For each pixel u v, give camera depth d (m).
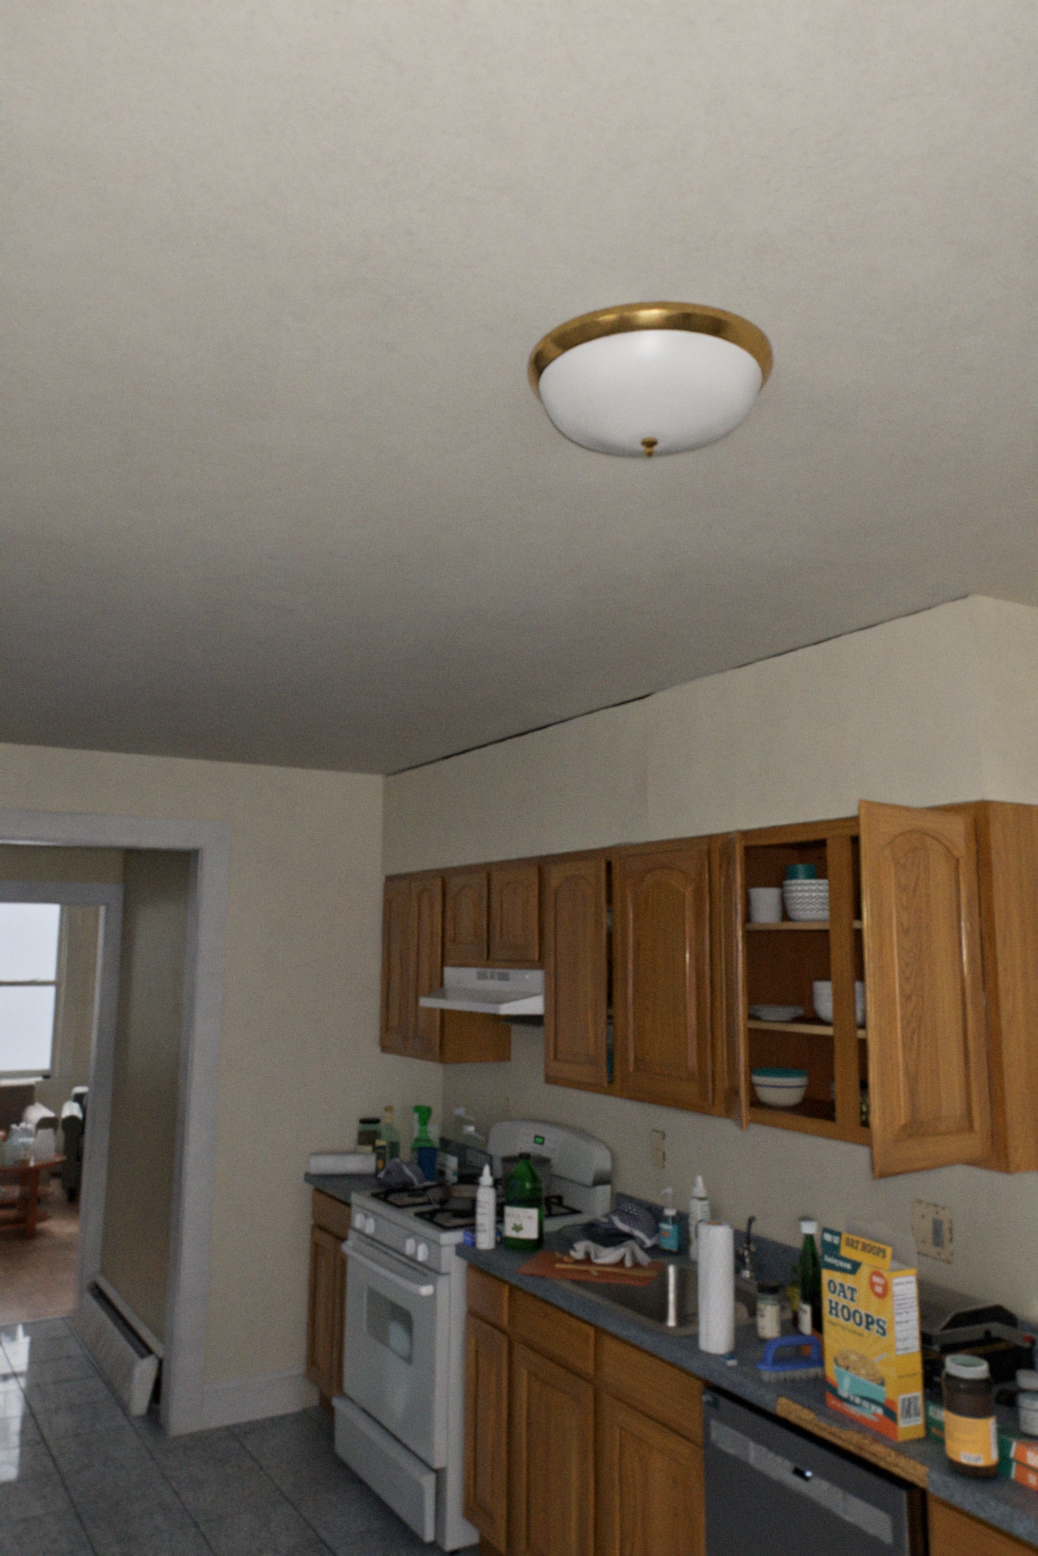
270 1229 4.959
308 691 3.702
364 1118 5.189
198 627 2.978
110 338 1.579
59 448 1.925
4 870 6.273
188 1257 4.768
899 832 2.423
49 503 2.162
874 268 1.406
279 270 1.417
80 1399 5.041
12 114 1.165
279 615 2.865
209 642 3.122
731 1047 3.055
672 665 3.331
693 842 3.479
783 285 1.441
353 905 5.310
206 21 1.046
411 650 3.186
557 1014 3.999
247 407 1.772
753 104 1.139
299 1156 5.054
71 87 1.127
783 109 1.146
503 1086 4.936
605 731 3.892
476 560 2.450
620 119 1.159
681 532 2.279
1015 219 1.315
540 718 4.101
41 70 1.107
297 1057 5.102
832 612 2.806
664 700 3.624
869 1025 2.292
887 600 2.709
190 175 1.249
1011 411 1.771
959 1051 2.473
